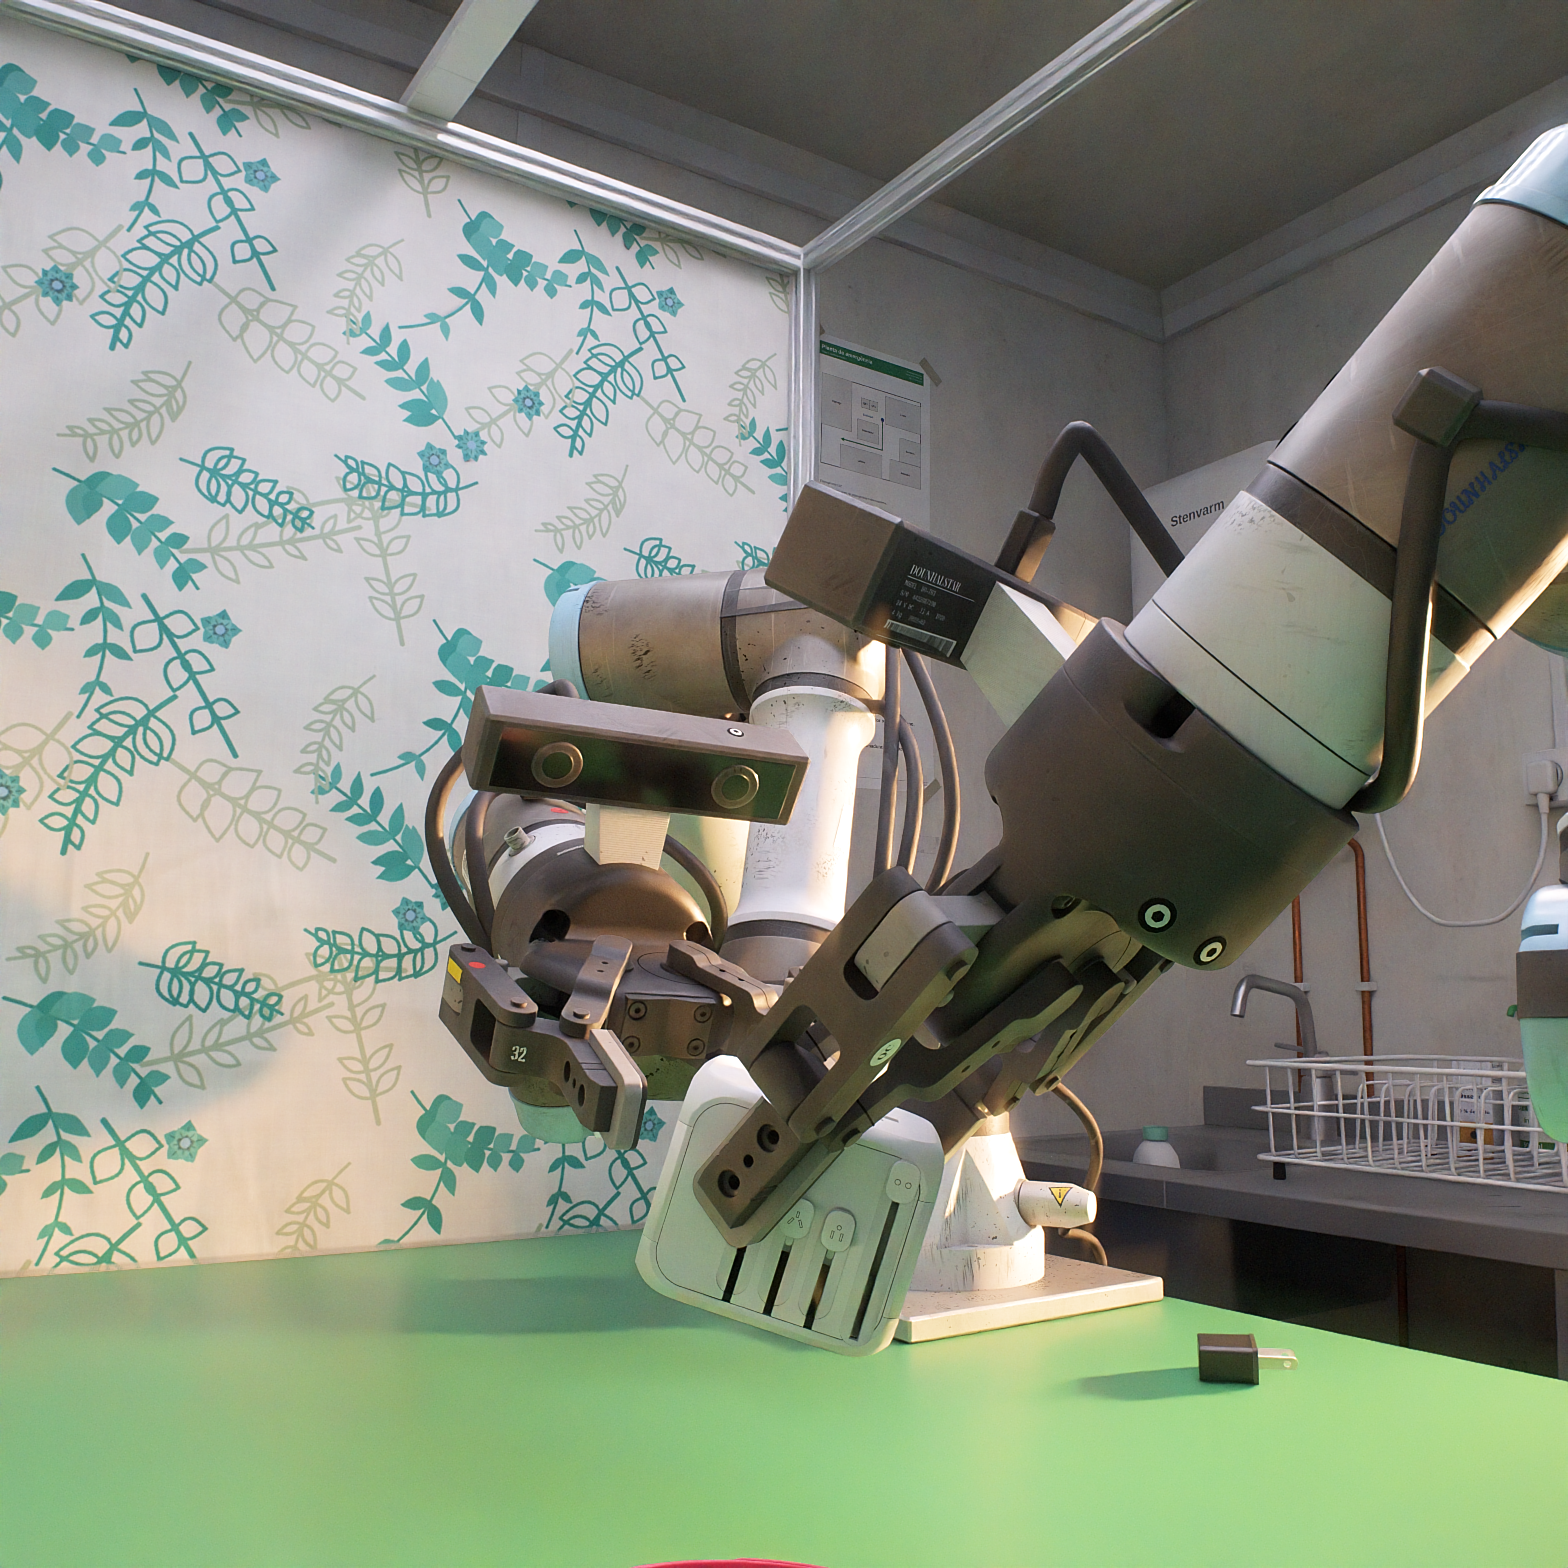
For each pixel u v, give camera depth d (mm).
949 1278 745
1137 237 2219
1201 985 2184
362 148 999
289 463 942
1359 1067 1381
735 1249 344
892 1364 642
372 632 961
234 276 935
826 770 661
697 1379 613
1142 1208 1601
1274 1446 519
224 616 906
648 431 1108
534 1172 980
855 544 306
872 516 304
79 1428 519
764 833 650
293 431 946
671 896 507
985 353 2144
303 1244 886
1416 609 266
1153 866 292
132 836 859
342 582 954
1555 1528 430
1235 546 293
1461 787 1839
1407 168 1984
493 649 1011
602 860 506
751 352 1175
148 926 857
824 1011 293
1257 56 1774
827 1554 417
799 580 314
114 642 866
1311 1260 1581
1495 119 1868
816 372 1187
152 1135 844
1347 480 277
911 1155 343
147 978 853
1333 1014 1975
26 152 867
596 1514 448
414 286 1009
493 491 1026
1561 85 1788
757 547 1154
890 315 2049
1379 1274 1645
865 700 685
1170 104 1879
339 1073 913
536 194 1076
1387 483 273
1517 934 1754
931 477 2052
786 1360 648
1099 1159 841
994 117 999
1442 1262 1796
